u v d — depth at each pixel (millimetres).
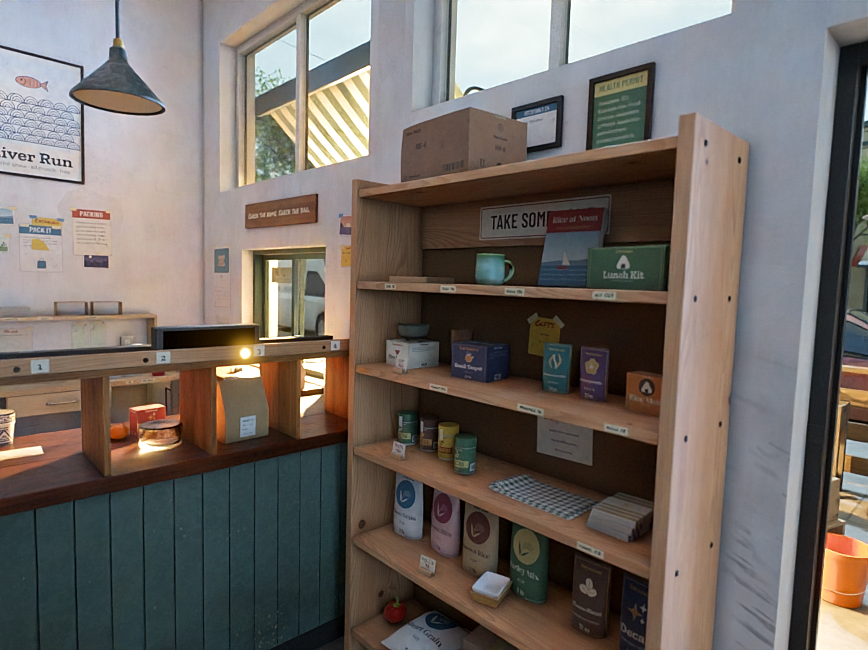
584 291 1343
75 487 1546
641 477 1595
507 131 1728
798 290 1305
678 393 1185
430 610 2282
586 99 1694
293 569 2116
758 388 1375
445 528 1988
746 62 1368
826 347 1385
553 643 1521
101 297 3564
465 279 2078
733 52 1389
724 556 1448
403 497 2137
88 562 1628
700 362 1256
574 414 1378
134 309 3704
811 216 1289
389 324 2159
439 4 2298
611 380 1653
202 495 1852
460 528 1989
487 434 2024
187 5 3779
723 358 1356
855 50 1322
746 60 1368
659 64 1526
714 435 1356
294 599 2130
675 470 1207
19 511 1461
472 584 1806
